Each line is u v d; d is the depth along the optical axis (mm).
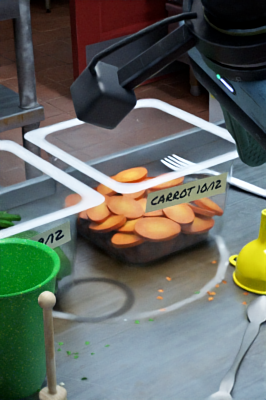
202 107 3664
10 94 2394
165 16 3842
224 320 839
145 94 3807
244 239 966
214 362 786
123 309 857
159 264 927
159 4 3792
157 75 3903
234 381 763
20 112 2285
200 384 761
